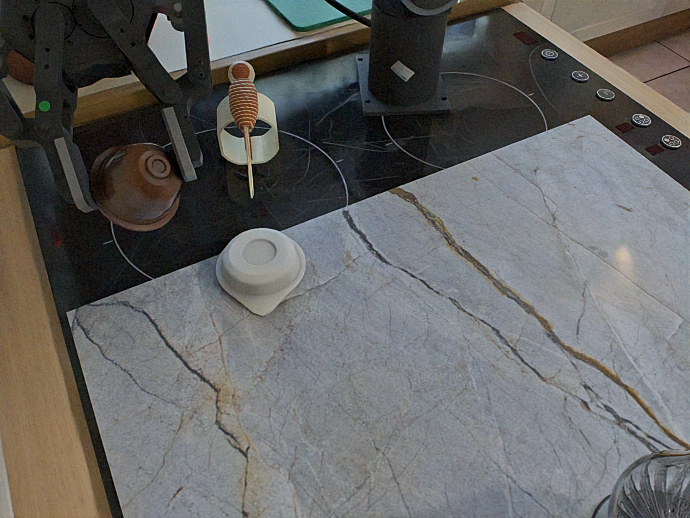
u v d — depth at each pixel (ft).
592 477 1.007
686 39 7.766
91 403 1.096
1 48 0.996
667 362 1.154
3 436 1.069
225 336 1.188
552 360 1.156
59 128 0.982
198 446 1.039
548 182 1.493
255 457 1.027
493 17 2.055
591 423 1.071
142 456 1.026
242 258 1.257
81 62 0.995
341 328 1.202
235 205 1.439
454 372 1.138
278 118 1.667
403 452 1.034
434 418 1.076
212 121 1.656
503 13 2.074
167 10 1.046
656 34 7.639
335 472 1.010
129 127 1.637
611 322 1.216
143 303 1.240
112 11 0.982
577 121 1.660
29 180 1.494
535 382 1.125
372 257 1.326
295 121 1.658
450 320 1.217
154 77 1.009
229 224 1.397
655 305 1.244
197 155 1.027
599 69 1.875
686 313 1.231
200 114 1.677
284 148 1.581
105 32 1.004
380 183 1.494
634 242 1.361
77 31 0.997
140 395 1.102
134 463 1.018
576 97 1.745
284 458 1.026
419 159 1.555
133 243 1.356
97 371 1.134
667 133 1.637
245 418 1.074
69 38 0.994
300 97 1.734
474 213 1.419
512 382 1.125
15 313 1.247
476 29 2.000
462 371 1.140
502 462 1.023
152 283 1.274
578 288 1.273
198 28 1.028
